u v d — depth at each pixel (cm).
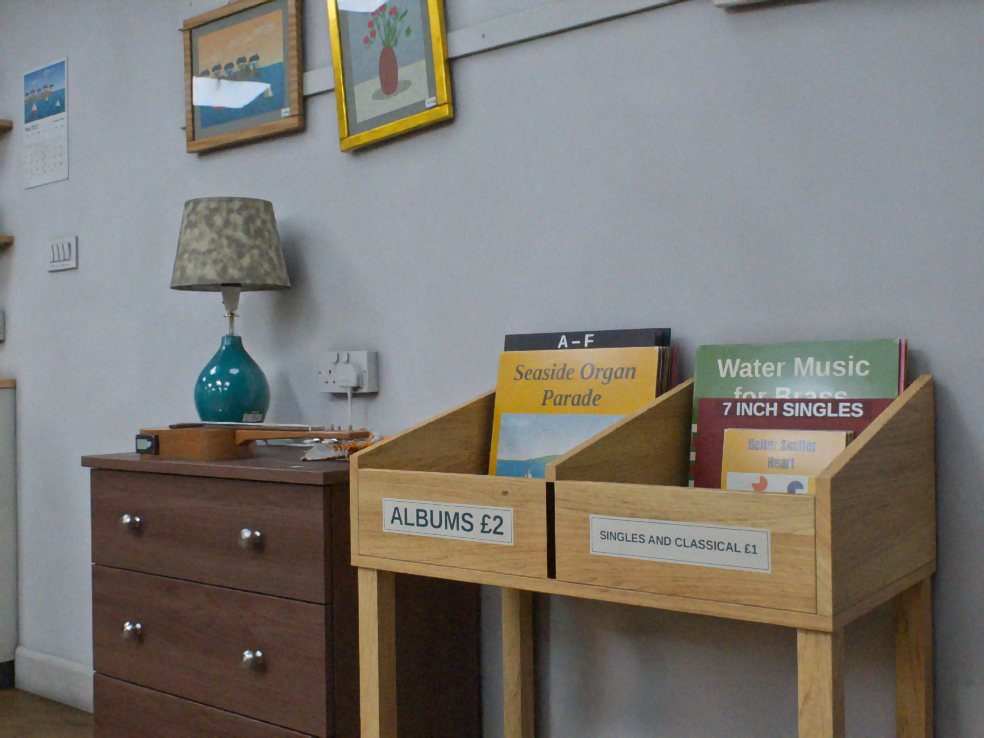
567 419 171.1
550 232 187.9
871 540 123.2
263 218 215.5
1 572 299.1
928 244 148.1
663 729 174.2
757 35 163.7
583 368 171.0
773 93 162.1
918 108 148.9
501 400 180.1
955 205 145.9
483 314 197.3
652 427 155.1
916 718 142.7
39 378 295.2
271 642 173.3
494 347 195.7
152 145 261.9
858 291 154.2
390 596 157.7
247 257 210.9
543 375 175.7
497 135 195.2
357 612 171.1
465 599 193.5
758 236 163.7
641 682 176.7
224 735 180.9
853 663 154.7
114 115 272.1
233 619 179.3
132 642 197.7
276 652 172.5
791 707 160.6
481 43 195.9
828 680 113.7
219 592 181.6
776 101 161.8
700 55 169.7
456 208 201.3
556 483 134.4
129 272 268.1
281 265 218.1
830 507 112.6
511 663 185.0
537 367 176.7
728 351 160.7
